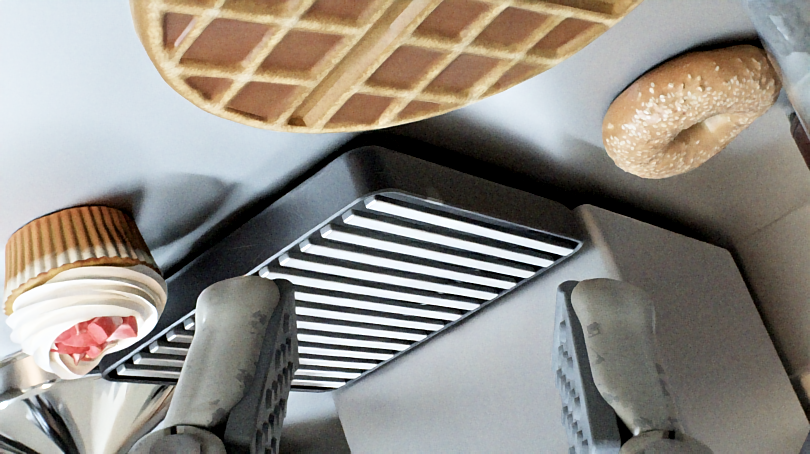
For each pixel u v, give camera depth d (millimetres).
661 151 549
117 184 467
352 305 564
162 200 491
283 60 360
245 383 151
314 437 895
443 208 551
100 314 458
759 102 531
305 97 380
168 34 328
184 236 527
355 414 674
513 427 613
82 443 601
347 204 469
